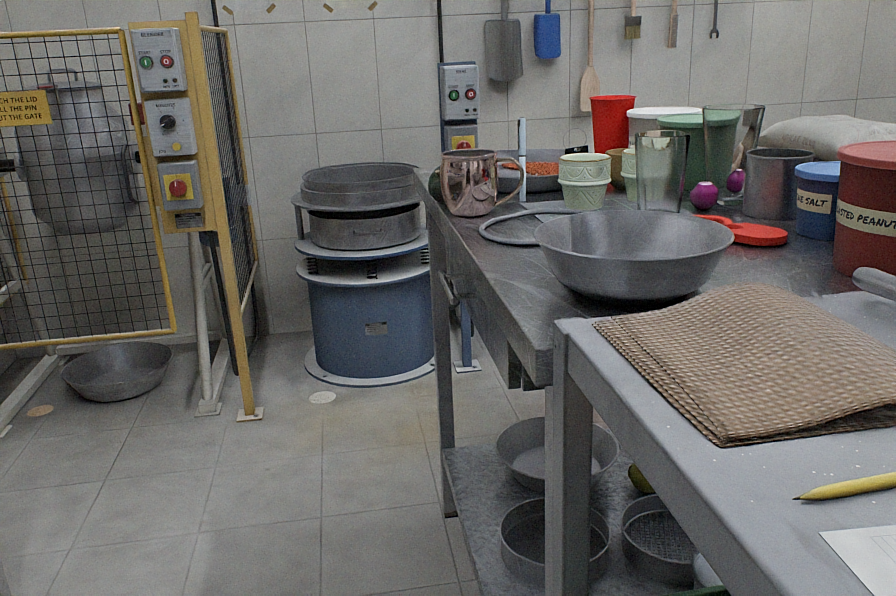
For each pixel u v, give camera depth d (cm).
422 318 260.8
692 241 82.1
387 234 245.7
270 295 299.1
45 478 208.3
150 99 201.2
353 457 211.5
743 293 58.0
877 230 75.2
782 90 304.4
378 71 278.0
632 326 57.3
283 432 226.9
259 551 174.0
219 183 212.3
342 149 285.1
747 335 52.3
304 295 301.3
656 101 297.8
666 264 68.8
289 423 232.2
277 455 214.4
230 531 181.7
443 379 170.4
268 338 300.4
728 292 58.7
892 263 75.1
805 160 101.2
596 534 143.3
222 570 168.3
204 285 248.4
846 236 79.1
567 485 62.5
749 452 40.7
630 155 114.6
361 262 265.3
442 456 176.8
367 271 254.6
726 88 300.5
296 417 235.7
